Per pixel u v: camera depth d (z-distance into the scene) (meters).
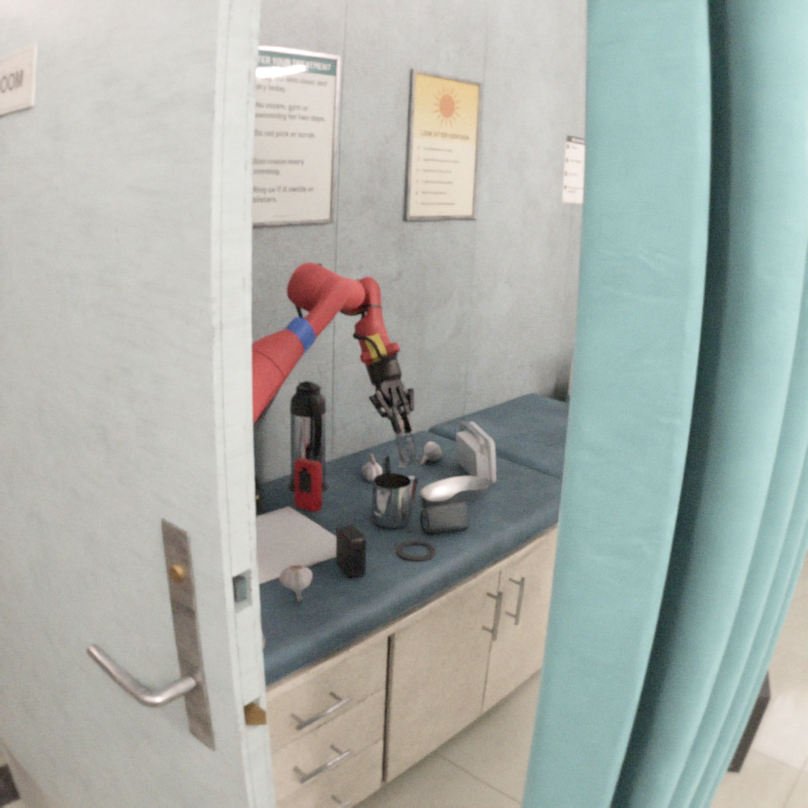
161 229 0.561
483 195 2.341
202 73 0.496
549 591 1.990
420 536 1.672
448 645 1.661
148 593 0.707
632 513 0.594
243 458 0.600
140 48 0.537
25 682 1.120
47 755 1.183
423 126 2.052
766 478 0.561
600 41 0.531
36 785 1.339
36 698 1.103
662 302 0.540
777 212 0.499
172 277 0.563
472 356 2.502
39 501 0.843
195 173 0.521
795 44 0.450
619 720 0.636
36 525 0.870
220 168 0.513
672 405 0.550
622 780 0.748
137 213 0.578
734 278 0.544
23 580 0.964
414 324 2.244
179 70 0.511
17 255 0.747
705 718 0.747
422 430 2.398
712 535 0.601
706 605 0.616
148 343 0.604
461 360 2.462
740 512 0.577
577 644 0.660
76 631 0.871
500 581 1.763
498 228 2.441
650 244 0.537
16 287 0.763
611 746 0.647
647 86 0.507
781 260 0.507
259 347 1.310
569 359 3.010
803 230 0.495
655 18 0.485
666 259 0.530
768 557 0.675
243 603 0.648
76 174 0.632
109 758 0.941
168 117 0.529
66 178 0.645
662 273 0.535
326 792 1.458
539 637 2.027
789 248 0.502
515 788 1.764
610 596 0.624
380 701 1.516
